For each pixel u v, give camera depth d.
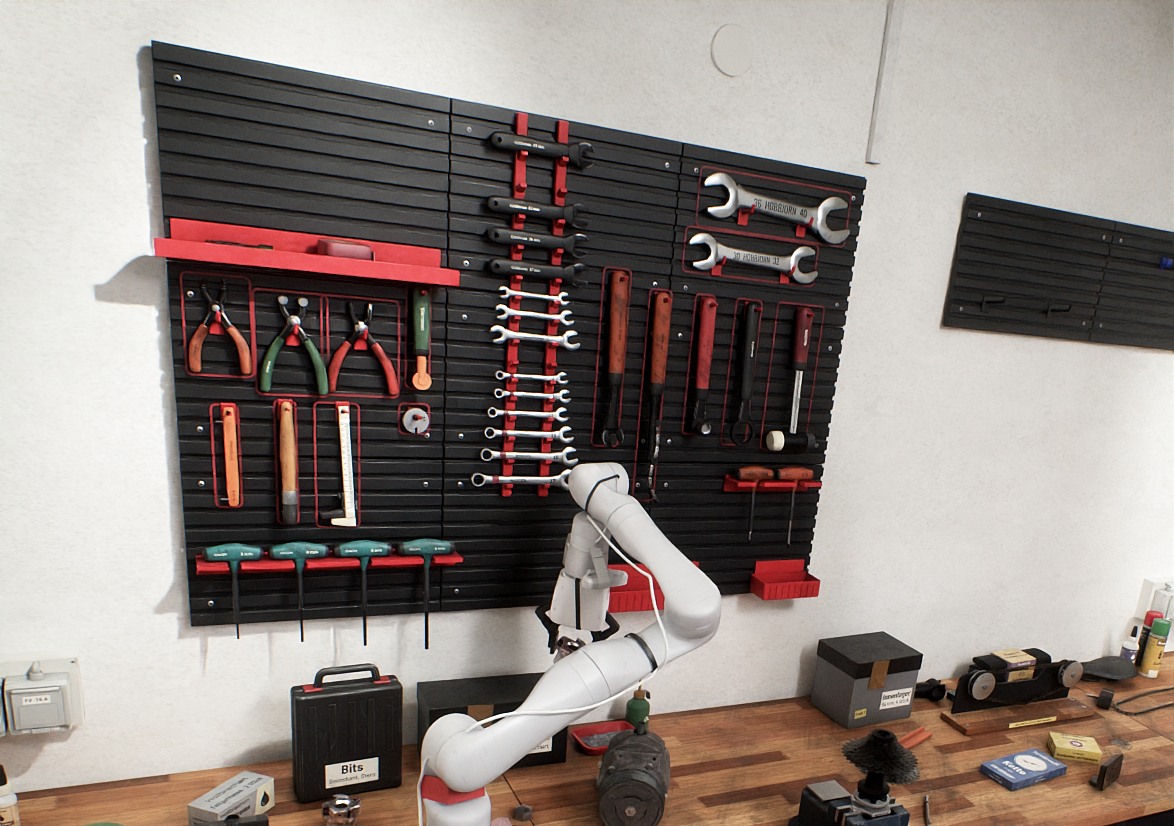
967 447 2.571
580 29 1.782
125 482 1.683
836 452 2.377
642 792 1.787
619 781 1.782
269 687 1.920
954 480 2.589
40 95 1.459
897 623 2.670
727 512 2.251
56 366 1.581
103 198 1.536
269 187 1.619
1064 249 2.470
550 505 2.047
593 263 1.909
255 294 1.655
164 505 1.724
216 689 1.874
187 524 1.726
